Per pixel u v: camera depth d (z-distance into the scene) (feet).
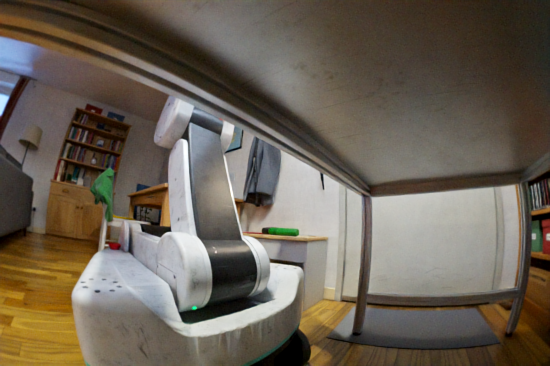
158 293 0.813
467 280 2.298
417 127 0.945
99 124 7.031
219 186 1.462
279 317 1.093
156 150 10.370
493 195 2.280
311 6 0.374
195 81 0.585
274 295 1.384
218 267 1.027
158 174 10.445
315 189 4.618
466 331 1.397
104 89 6.378
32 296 1.076
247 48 0.553
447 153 1.199
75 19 0.206
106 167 7.337
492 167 1.267
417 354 1.363
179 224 1.203
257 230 5.394
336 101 0.840
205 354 0.672
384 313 2.750
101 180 4.014
